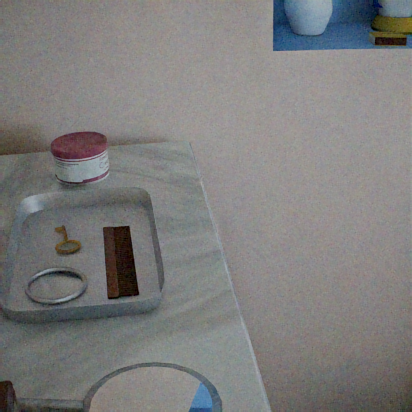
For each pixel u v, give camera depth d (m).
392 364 1.394
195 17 1.006
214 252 0.750
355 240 1.231
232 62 1.047
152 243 0.763
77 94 1.037
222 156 1.119
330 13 1.131
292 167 1.145
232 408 0.528
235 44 1.034
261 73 1.061
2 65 0.998
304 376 1.371
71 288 0.683
